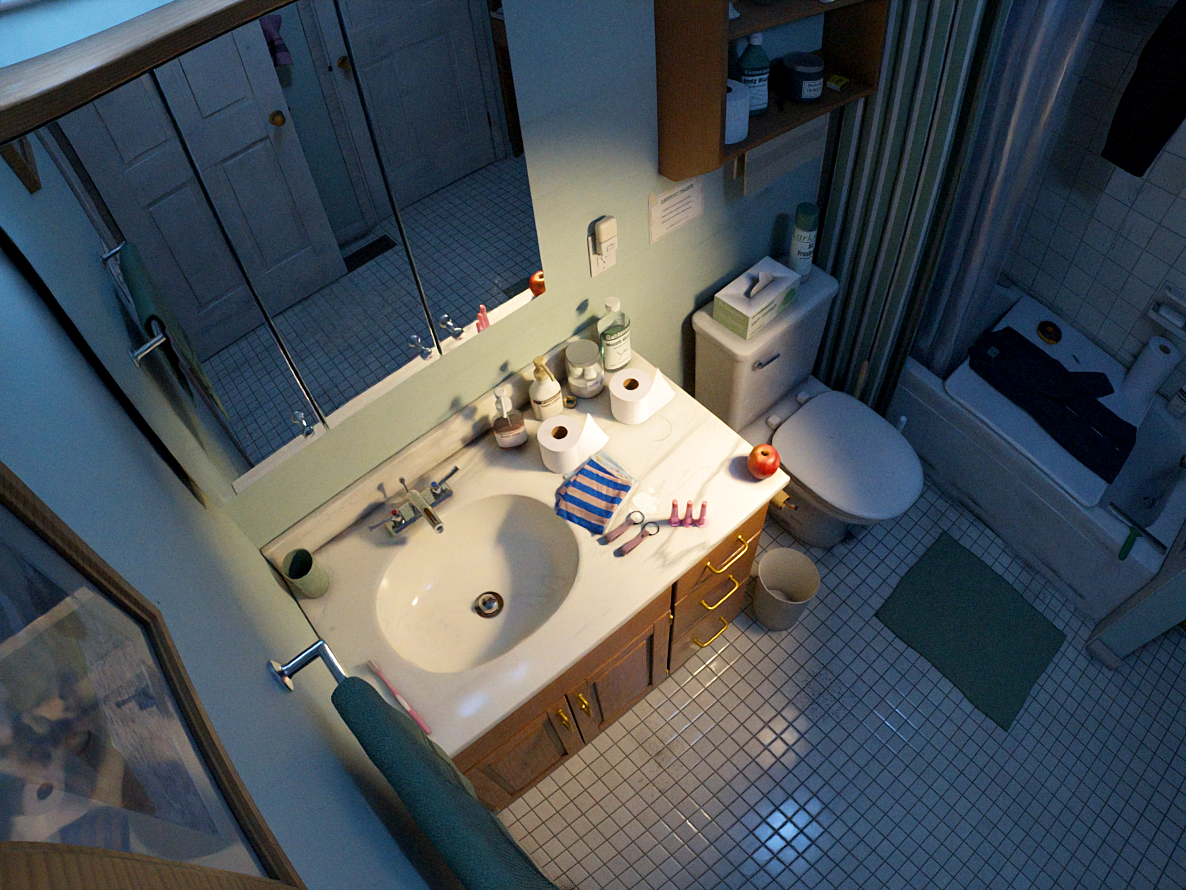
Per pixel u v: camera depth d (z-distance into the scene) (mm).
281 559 1409
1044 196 2069
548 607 1493
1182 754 1716
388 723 764
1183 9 1219
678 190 1559
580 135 1270
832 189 1862
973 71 1370
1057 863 1596
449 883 786
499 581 1548
